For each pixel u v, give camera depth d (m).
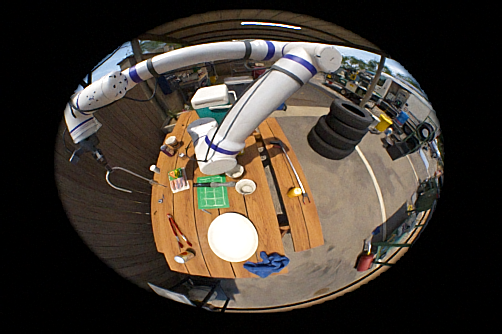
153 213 0.812
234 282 0.602
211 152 0.416
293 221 0.772
